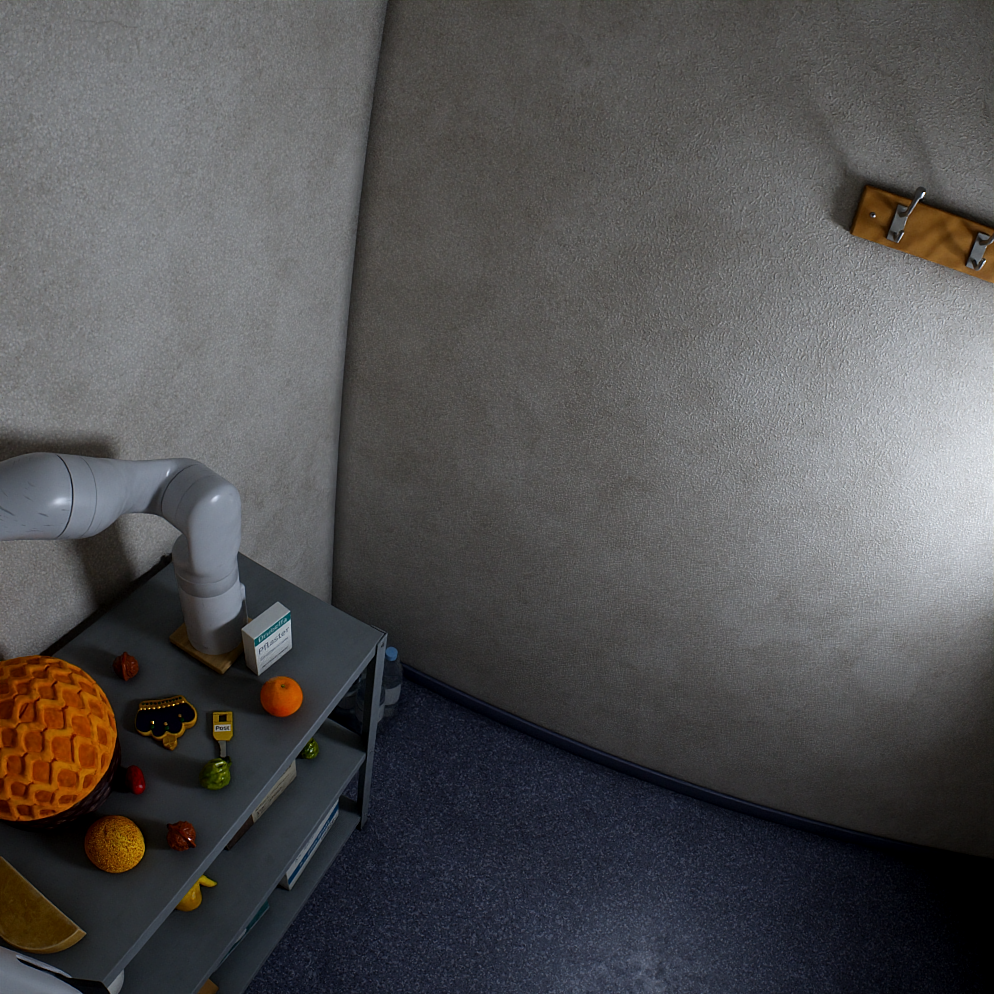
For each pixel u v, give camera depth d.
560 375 1.204
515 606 1.449
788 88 0.894
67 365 0.697
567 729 1.541
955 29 0.763
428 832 1.273
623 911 1.128
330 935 0.983
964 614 1.015
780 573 1.151
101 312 0.730
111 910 0.447
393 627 1.662
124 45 0.633
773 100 0.909
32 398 0.654
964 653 1.036
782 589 1.159
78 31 0.569
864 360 0.972
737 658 1.254
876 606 1.088
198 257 0.876
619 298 1.111
